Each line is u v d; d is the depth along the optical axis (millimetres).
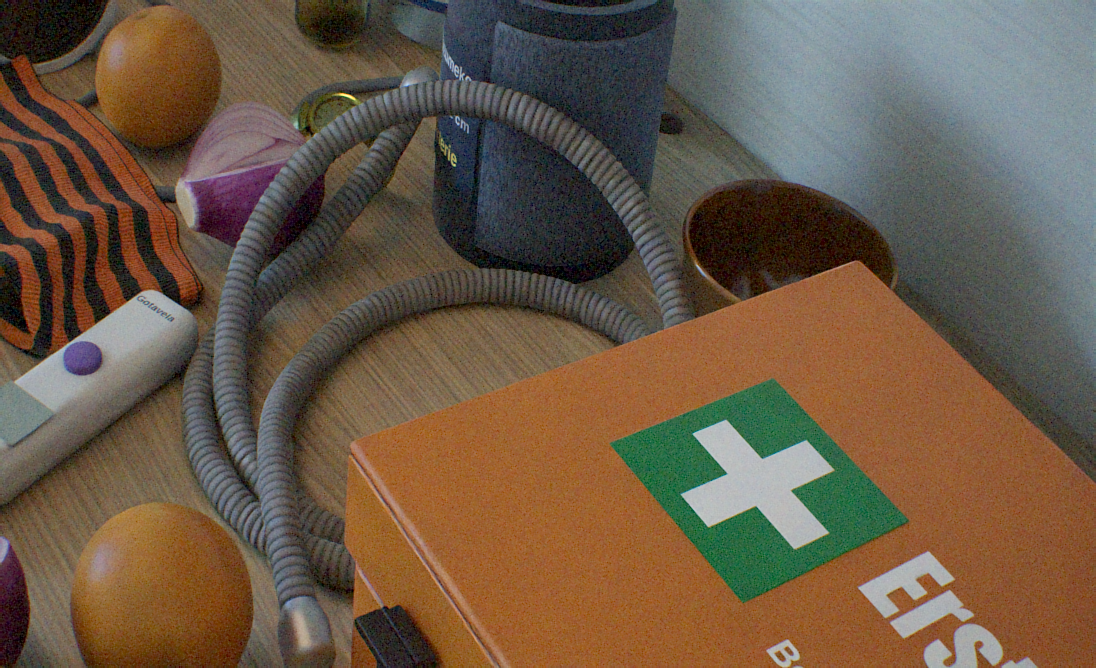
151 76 873
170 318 765
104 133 903
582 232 848
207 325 808
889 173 899
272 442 703
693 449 593
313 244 822
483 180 839
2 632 593
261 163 842
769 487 582
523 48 792
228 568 610
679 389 617
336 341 789
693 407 611
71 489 714
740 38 974
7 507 700
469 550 543
